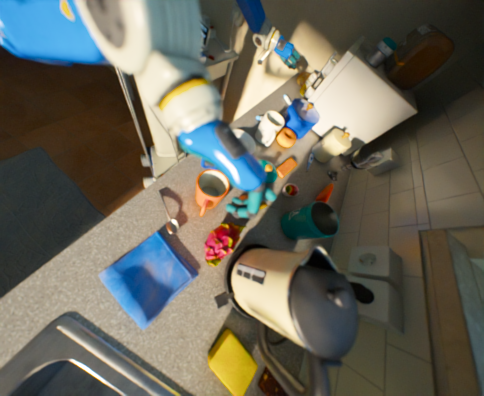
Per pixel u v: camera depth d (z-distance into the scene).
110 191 1.131
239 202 0.225
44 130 1.129
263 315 0.220
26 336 0.225
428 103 0.604
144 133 1.406
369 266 0.332
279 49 0.642
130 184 1.198
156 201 0.361
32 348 0.221
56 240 0.929
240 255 0.353
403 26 0.650
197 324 0.301
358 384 0.258
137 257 0.300
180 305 0.303
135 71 0.111
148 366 0.257
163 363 0.264
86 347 0.239
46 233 0.925
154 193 0.366
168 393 0.251
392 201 0.441
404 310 0.272
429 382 0.207
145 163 1.042
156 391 0.247
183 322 0.295
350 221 0.522
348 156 0.764
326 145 0.595
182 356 0.276
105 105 1.375
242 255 0.344
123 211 0.329
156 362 0.262
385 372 0.243
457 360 0.177
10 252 0.845
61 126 1.180
